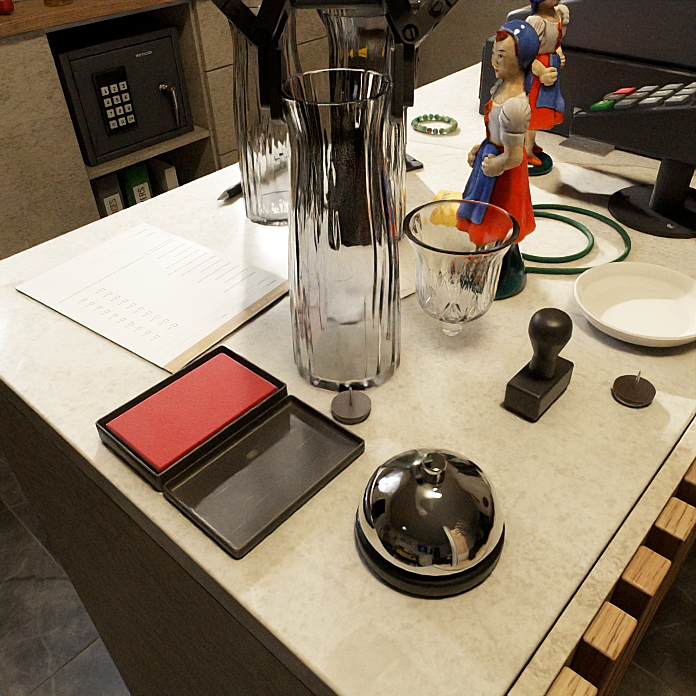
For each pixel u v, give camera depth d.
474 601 0.340
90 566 0.652
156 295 0.571
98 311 0.554
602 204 0.687
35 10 1.540
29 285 0.589
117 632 0.764
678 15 0.695
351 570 0.356
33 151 1.633
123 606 0.632
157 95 1.885
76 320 0.544
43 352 0.515
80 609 1.314
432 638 0.325
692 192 0.652
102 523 0.497
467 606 0.338
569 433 0.432
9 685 1.199
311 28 2.142
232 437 0.426
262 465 0.413
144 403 0.445
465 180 0.742
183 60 1.945
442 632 0.328
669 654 1.211
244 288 0.575
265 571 0.357
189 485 0.402
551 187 0.722
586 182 0.729
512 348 0.503
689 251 0.608
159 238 0.651
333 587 0.349
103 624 0.822
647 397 0.446
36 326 0.542
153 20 1.950
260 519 0.381
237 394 0.449
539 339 0.414
